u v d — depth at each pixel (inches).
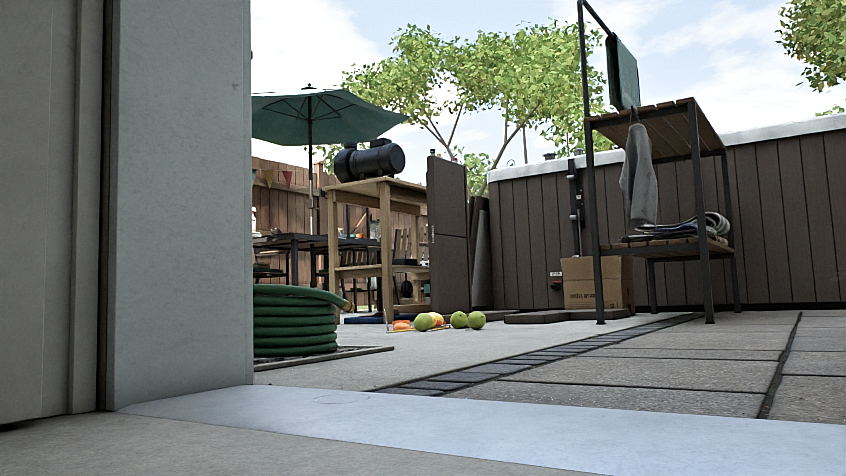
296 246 208.87
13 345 25.09
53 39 29.23
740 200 119.25
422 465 17.43
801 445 17.33
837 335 55.72
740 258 118.57
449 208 112.95
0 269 24.95
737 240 119.07
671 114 86.35
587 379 33.43
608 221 133.25
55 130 28.94
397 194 125.76
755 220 117.59
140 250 30.31
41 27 27.12
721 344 50.99
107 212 29.91
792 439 18.03
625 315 108.05
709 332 65.36
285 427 22.90
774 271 115.26
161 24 32.47
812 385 28.92
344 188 126.40
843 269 109.37
